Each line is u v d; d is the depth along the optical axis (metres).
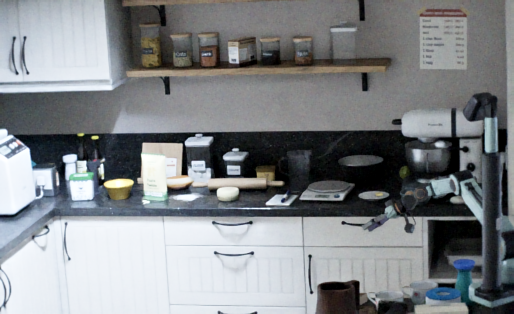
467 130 5.225
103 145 5.923
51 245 5.401
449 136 5.262
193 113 5.819
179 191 5.560
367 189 5.424
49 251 5.370
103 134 5.911
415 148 5.428
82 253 5.430
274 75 5.705
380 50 5.587
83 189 5.467
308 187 5.375
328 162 5.732
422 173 5.289
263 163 5.792
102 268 5.428
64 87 5.544
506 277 3.429
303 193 5.318
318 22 5.612
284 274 5.273
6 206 5.234
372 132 5.662
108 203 5.410
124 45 5.676
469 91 5.551
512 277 3.426
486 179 3.308
